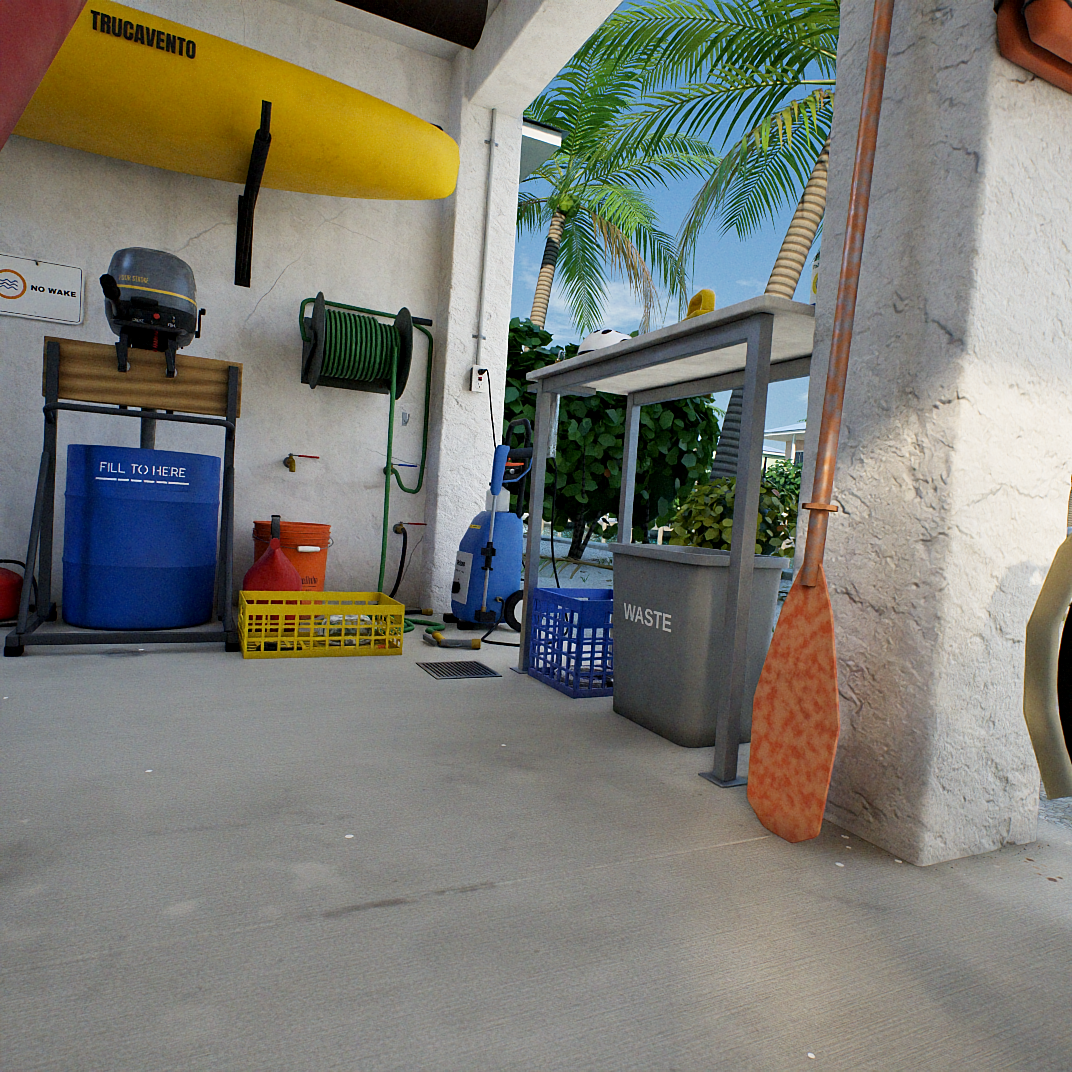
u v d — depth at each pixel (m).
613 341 2.077
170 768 1.249
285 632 2.430
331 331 2.777
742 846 1.098
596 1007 0.717
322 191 2.735
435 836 1.062
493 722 1.643
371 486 3.235
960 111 1.060
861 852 1.105
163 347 2.391
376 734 1.504
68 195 2.682
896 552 1.124
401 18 0.442
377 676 1.996
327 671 2.015
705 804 1.251
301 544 2.769
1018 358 1.085
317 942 0.791
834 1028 0.710
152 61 2.128
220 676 1.883
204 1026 0.657
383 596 2.513
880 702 1.138
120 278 2.249
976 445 1.061
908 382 1.119
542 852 1.035
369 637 2.244
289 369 3.054
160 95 2.197
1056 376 1.128
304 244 3.046
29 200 2.633
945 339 1.067
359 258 3.146
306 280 3.059
